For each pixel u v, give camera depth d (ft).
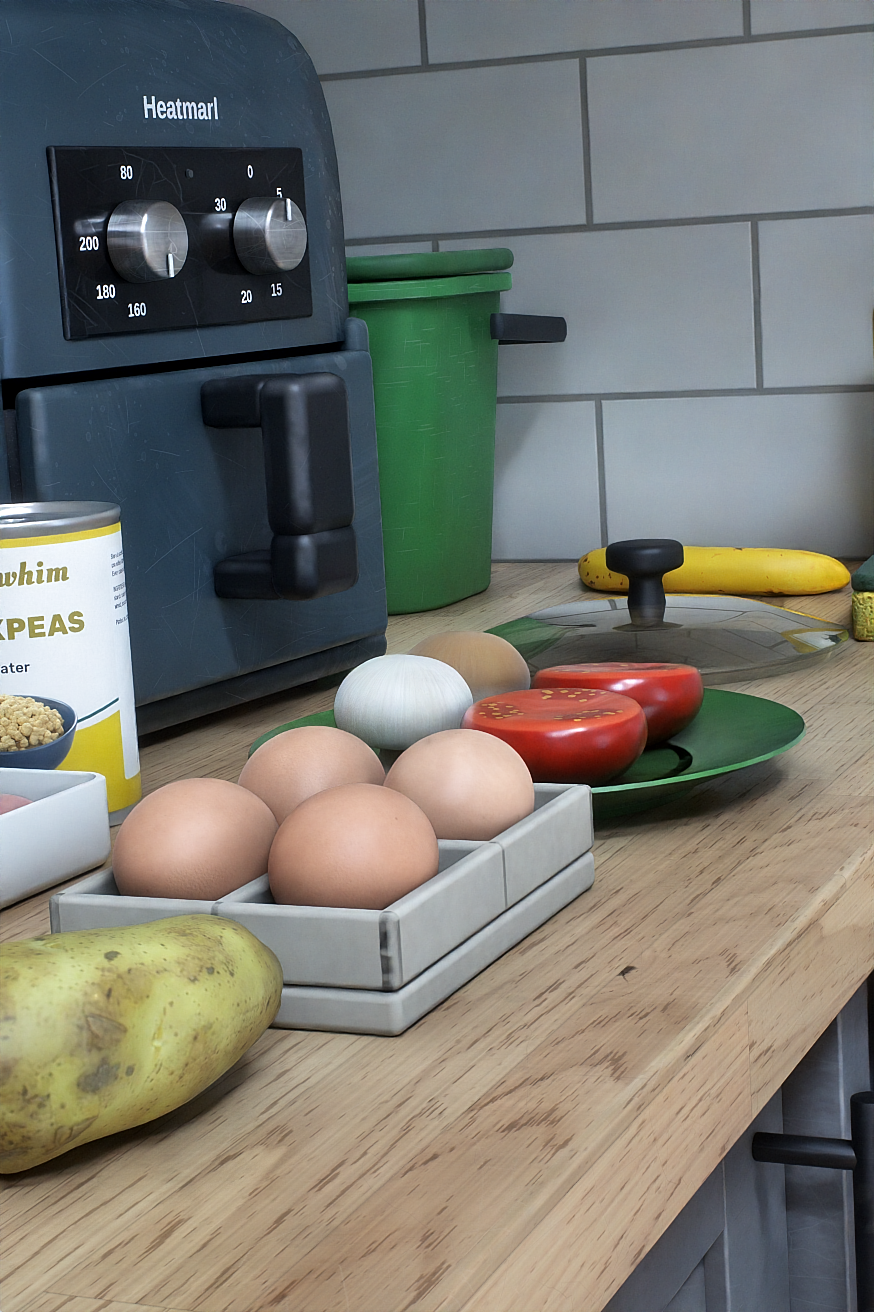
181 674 3.268
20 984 1.728
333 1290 1.545
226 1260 1.601
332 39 4.964
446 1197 1.685
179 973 1.794
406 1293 1.535
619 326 4.833
